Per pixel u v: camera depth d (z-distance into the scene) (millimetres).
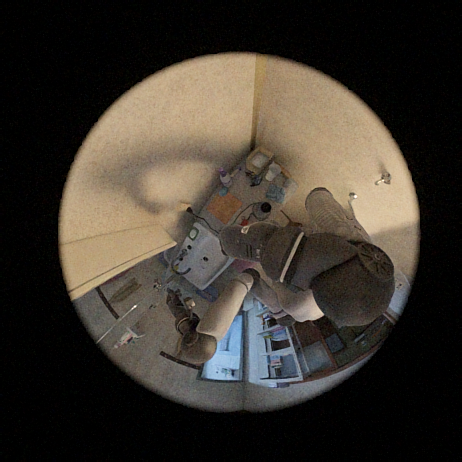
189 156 202
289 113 113
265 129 262
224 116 133
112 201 66
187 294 922
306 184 445
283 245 59
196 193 417
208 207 590
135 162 74
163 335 448
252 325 1383
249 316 1702
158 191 200
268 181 524
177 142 127
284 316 239
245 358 648
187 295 929
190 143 161
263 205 429
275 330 788
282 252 57
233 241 107
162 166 150
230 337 1371
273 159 470
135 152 58
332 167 195
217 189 560
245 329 1377
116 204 81
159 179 173
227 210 587
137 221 177
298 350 356
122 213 109
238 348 949
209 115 106
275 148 362
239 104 103
